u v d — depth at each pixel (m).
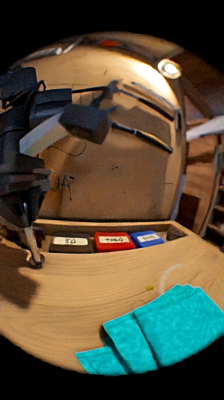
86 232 0.313
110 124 0.251
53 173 0.273
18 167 0.068
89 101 0.224
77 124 0.064
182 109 0.321
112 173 0.333
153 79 0.221
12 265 0.097
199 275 0.136
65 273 0.133
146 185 0.390
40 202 0.125
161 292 0.115
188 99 0.552
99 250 0.237
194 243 0.271
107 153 0.306
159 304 0.075
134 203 0.397
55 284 0.106
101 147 0.294
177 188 0.451
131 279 0.145
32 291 0.077
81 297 0.099
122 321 0.062
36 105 0.065
